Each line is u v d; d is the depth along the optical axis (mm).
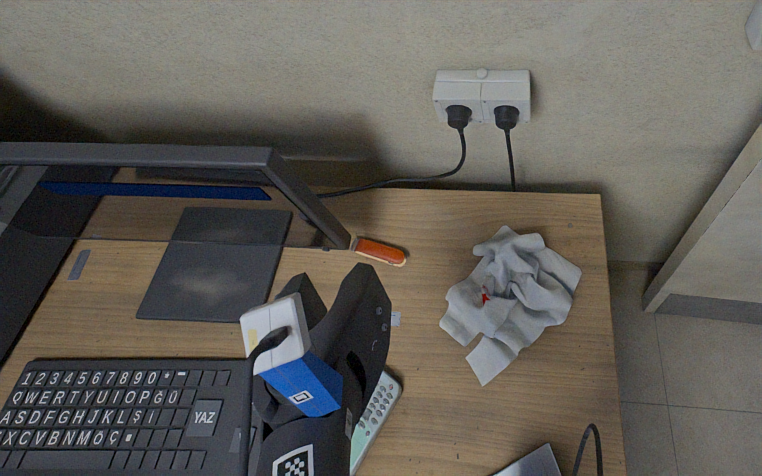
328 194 961
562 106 836
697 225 956
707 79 753
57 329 851
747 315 1341
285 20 704
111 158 579
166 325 840
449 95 740
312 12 687
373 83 816
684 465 1245
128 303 867
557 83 784
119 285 888
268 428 386
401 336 803
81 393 771
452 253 881
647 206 1151
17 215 747
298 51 760
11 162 593
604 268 846
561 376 753
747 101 793
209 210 682
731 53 702
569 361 764
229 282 863
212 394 759
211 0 680
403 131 937
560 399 735
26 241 849
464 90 744
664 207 1150
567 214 910
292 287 465
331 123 931
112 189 637
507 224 906
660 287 1244
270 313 329
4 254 816
